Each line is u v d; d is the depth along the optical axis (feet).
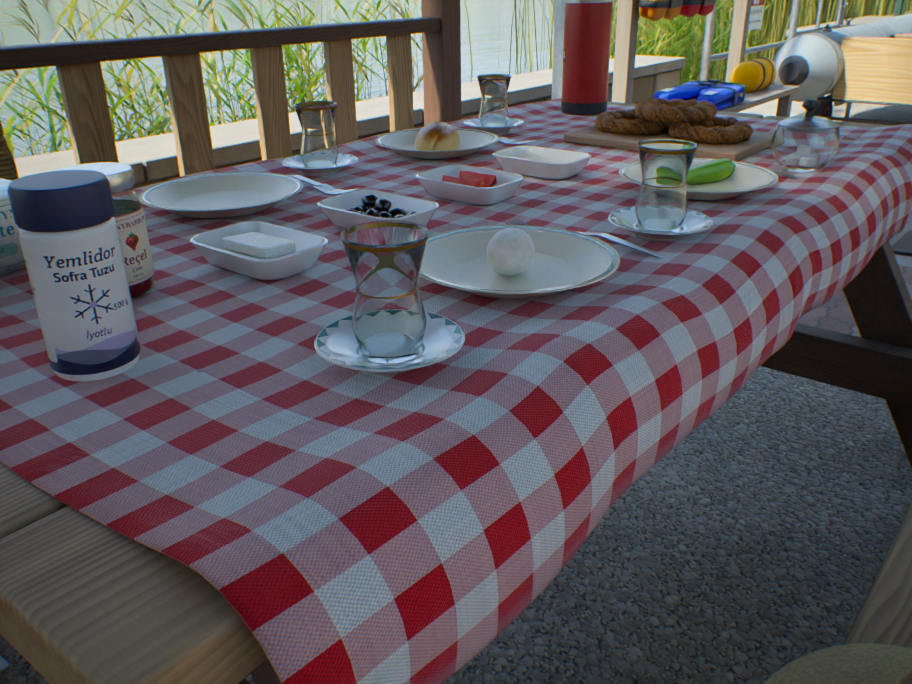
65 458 1.588
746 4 14.628
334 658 1.237
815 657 2.364
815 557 5.006
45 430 1.689
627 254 2.694
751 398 6.887
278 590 1.224
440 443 1.575
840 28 16.782
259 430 1.678
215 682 1.193
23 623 1.212
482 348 2.007
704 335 2.243
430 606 1.389
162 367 1.962
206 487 1.485
